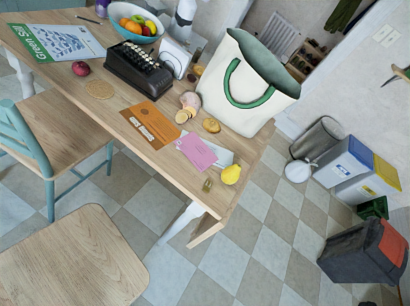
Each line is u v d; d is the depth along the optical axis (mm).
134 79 901
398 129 2123
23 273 696
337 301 1674
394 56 1850
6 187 1179
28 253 726
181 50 1007
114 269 800
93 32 1011
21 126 593
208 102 1019
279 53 3737
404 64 1851
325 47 3681
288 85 1039
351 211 2384
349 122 2284
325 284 1712
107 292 755
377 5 1720
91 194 1340
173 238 1407
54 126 1002
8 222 1103
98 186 1385
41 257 733
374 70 1956
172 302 1210
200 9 2342
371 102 2098
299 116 2493
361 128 2264
